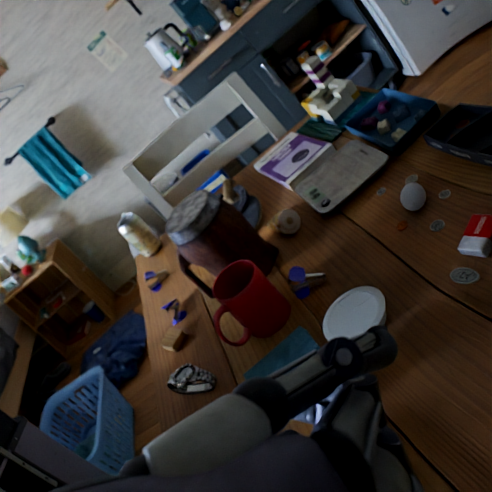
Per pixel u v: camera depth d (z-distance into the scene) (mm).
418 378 417
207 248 738
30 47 2601
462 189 547
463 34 1980
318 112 1007
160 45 2309
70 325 3026
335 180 796
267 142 2221
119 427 1688
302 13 2046
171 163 2772
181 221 771
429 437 386
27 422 811
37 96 2675
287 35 2499
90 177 2660
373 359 118
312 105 1007
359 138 866
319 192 806
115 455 1527
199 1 2278
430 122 693
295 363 123
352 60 2405
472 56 1896
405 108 764
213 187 2385
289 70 2266
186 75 2118
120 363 2165
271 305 638
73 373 2523
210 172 1216
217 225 735
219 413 106
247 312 638
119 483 92
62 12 2547
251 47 2094
